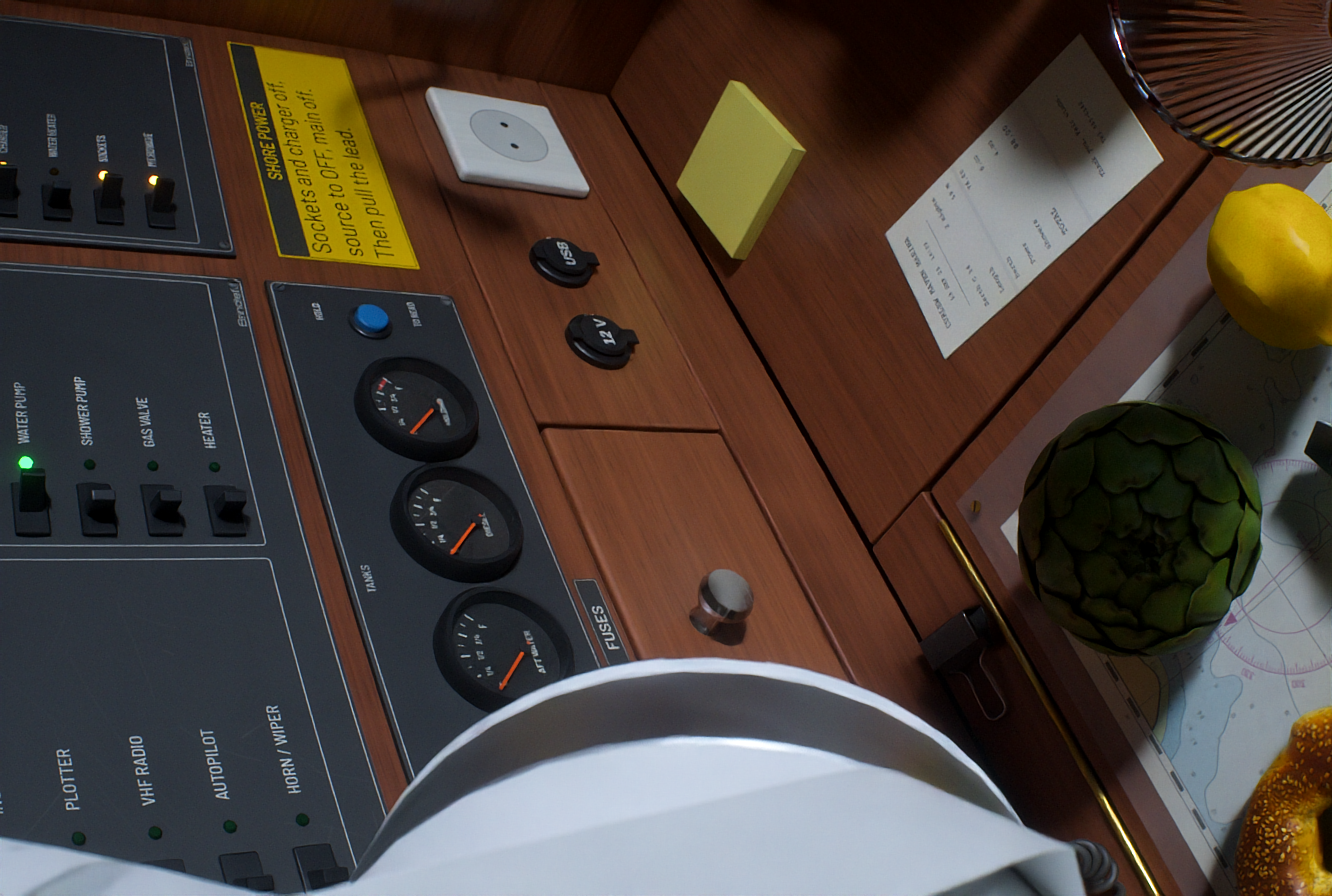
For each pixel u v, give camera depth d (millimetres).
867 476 658
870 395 658
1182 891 494
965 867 80
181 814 383
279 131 660
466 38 787
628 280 719
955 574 608
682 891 73
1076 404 553
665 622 552
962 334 607
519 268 678
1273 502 471
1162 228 516
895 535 641
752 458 661
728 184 740
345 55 745
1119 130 532
